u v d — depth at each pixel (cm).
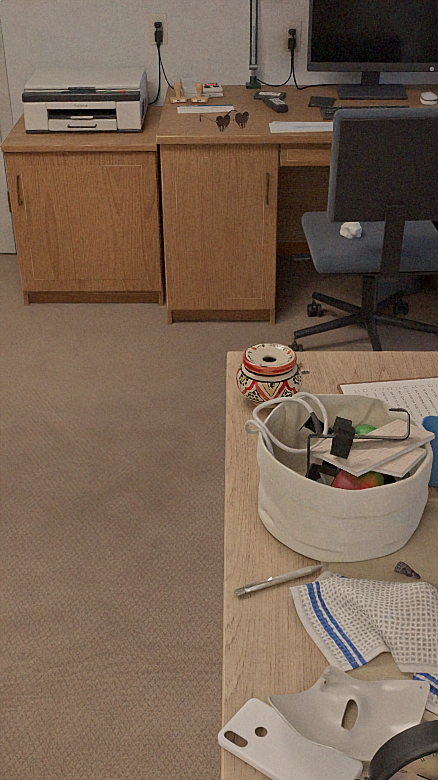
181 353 336.5
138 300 371.3
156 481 272.6
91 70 356.9
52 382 320.5
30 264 358.5
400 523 131.0
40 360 333.4
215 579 237.6
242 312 356.5
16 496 267.3
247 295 345.9
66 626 224.4
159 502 264.3
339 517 126.7
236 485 148.9
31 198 344.1
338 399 146.4
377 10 338.0
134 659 215.4
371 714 110.0
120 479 273.6
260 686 114.7
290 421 146.3
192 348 339.6
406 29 340.5
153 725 199.8
